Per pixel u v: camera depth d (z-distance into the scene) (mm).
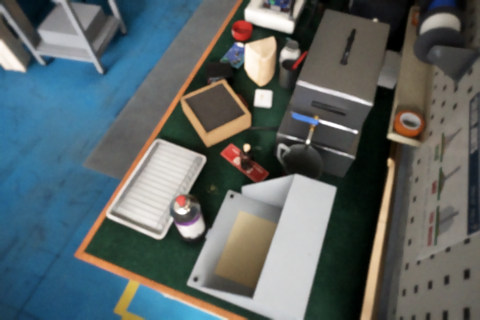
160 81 2108
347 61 711
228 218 842
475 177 379
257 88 1083
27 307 1413
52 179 1727
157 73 2142
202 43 2305
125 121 1935
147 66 2176
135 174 875
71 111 1962
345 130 751
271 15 1186
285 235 610
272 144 971
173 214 684
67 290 1452
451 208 411
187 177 901
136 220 804
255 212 853
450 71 526
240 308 739
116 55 2219
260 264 784
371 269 1367
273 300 551
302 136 829
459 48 492
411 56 730
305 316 735
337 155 840
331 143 811
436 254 413
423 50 529
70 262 1514
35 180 1721
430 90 647
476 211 355
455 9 514
